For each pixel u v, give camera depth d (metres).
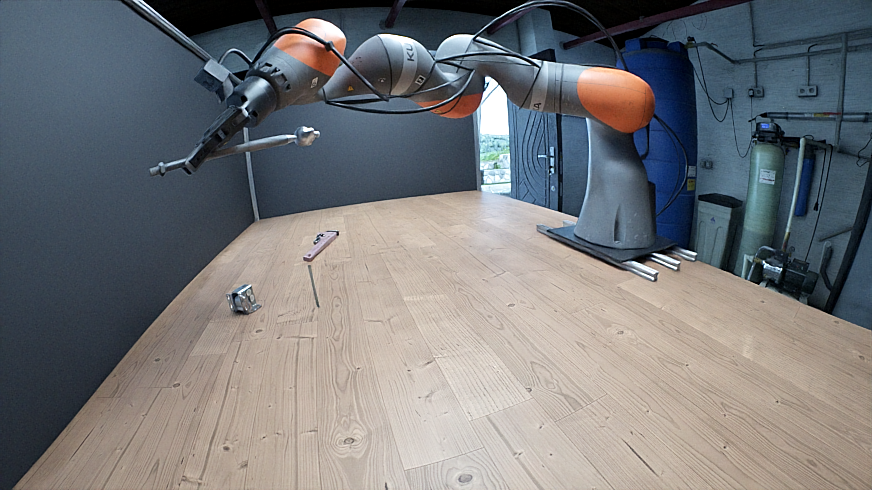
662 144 1.947
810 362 0.188
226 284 0.671
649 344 0.345
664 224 2.128
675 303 0.426
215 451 0.223
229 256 0.901
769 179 1.262
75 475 0.132
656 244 0.646
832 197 1.018
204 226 0.838
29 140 0.174
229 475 0.199
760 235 1.404
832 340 0.198
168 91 0.566
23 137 0.165
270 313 0.528
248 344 0.427
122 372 0.308
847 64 0.706
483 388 0.329
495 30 2.419
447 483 0.212
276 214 1.529
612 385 0.293
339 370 0.375
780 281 1.121
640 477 0.171
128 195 0.428
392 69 0.526
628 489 0.164
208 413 0.274
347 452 0.248
